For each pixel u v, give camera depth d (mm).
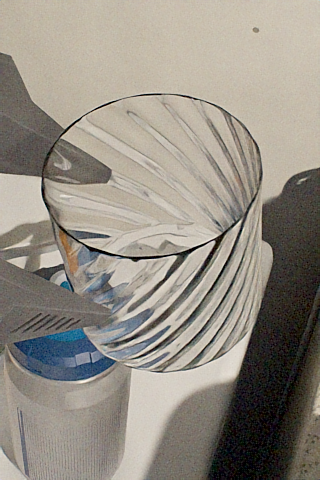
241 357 709
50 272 513
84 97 861
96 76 837
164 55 796
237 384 796
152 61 805
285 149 832
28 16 809
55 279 484
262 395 1132
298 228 901
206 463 648
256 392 1131
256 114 813
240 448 1242
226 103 814
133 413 660
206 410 666
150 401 667
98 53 817
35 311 330
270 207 892
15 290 325
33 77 861
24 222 766
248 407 1161
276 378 1096
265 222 909
